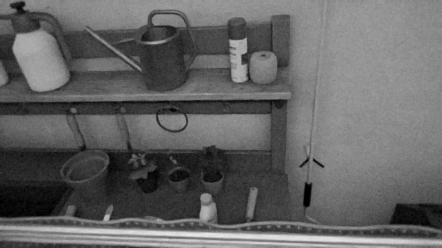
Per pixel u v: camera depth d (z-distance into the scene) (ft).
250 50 3.243
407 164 4.137
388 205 4.591
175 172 3.791
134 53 3.391
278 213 3.615
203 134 4.192
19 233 1.672
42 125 4.382
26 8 3.452
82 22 3.479
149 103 3.737
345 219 4.849
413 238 1.482
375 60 3.393
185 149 4.092
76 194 4.075
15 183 4.297
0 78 3.336
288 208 3.658
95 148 4.529
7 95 3.210
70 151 4.238
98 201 3.911
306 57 3.451
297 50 3.416
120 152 4.156
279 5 3.172
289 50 3.425
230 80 3.104
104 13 3.397
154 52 2.822
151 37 3.115
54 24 2.941
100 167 4.048
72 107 3.883
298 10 3.181
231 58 2.942
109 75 3.381
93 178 3.614
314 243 1.500
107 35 3.305
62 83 3.245
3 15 2.960
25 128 4.445
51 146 4.593
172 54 2.890
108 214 3.778
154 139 4.324
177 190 3.891
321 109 3.799
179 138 4.271
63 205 3.942
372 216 4.753
